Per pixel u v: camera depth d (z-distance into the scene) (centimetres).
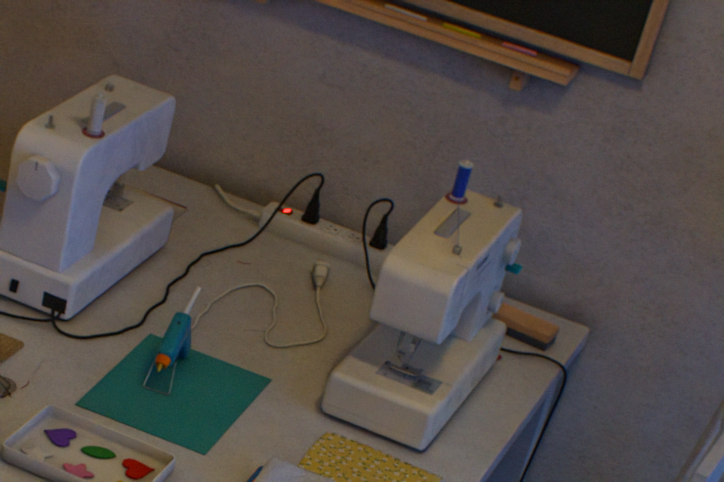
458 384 304.7
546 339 333.0
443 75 339.0
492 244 300.6
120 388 300.0
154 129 321.5
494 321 322.6
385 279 291.6
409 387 300.2
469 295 299.5
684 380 344.4
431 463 299.0
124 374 303.6
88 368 303.5
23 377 298.0
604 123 331.2
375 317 295.6
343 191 355.6
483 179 343.9
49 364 302.4
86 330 312.7
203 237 346.0
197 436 293.0
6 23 369.3
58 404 293.6
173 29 355.9
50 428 287.4
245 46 351.6
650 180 332.1
